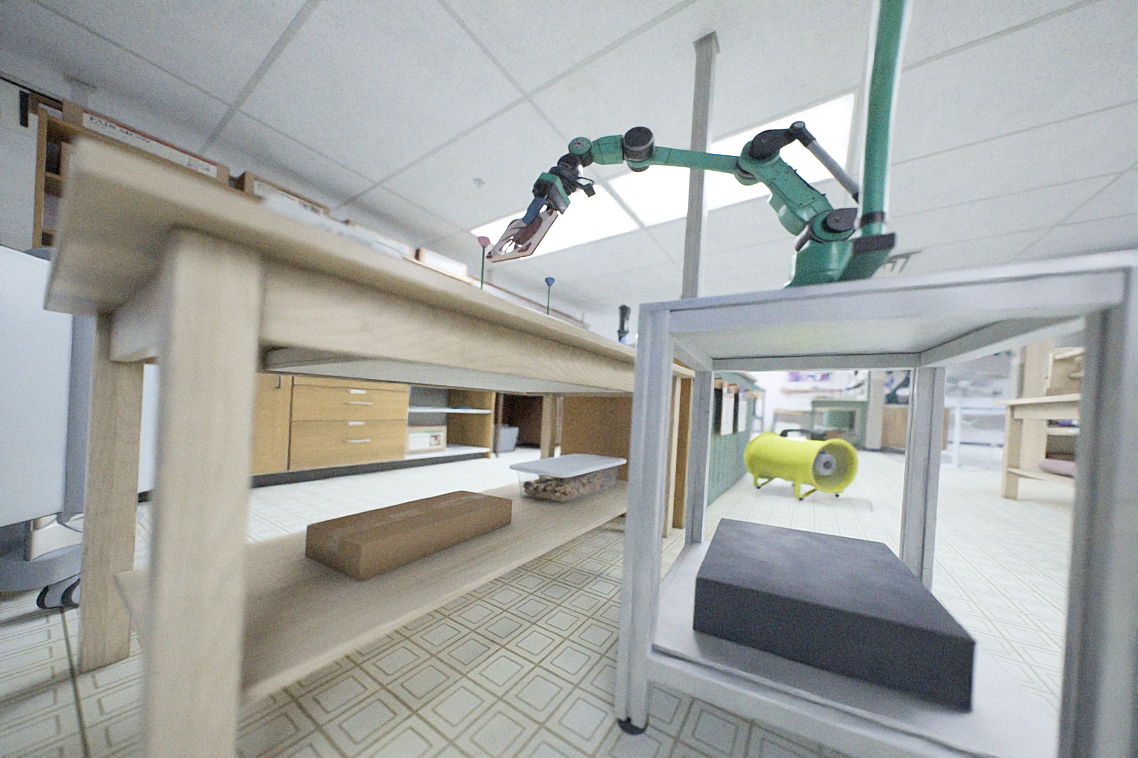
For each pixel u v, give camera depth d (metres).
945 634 0.369
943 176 1.881
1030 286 0.299
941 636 0.371
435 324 0.421
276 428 1.604
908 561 0.646
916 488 0.644
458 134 1.698
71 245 0.282
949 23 1.158
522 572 0.869
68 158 1.341
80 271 0.341
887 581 0.484
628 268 3.233
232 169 2.015
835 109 1.497
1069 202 2.066
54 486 0.595
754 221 2.378
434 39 1.261
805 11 1.136
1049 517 1.546
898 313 0.336
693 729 0.453
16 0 1.179
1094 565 0.287
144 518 1.162
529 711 0.472
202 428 0.254
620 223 2.465
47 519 0.625
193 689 0.257
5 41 1.319
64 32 1.279
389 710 0.467
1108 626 0.275
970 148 1.682
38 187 1.274
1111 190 1.949
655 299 4.099
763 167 0.549
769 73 1.346
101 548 0.518
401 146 1.791
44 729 0.425
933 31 1.183
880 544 0.626
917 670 0.378
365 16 1.193
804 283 0.522
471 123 1.631
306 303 0.314
